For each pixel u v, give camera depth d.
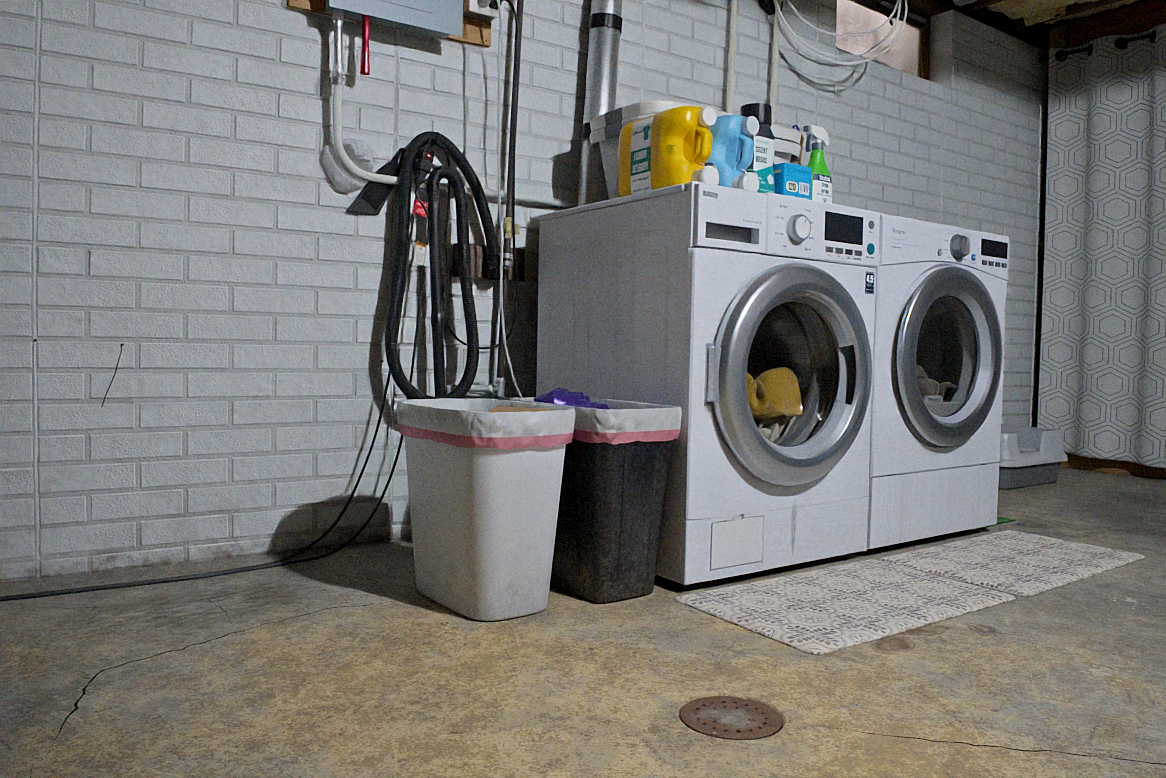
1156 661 1.605
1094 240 4.223
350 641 1.664
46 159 1.986
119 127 2.075
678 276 2.037
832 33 3.228
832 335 2.295
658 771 1.173
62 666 1.480
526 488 1.792
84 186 2.039
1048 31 4.563
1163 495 3.602
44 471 2.016
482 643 1.674
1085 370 4.275
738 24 3.221
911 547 2.571
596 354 2.319
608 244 2.270
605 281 2.282
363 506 2.479
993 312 2.652
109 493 2.104
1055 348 4.435
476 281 2.651
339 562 2.267
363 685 1.449
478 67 2.618
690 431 2.011
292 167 2.317
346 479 2.447
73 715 1.286
